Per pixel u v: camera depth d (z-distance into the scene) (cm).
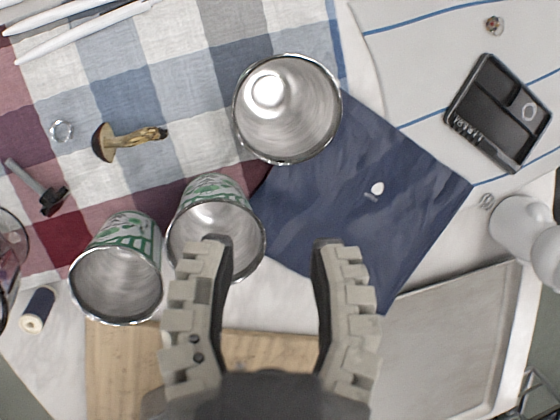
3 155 34.0
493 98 39.7
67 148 35.0
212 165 38.3
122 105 34.4
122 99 34.2
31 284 40.0
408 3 34.9
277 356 48.4
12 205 36.1
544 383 175.2
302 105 35.7
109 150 34.5
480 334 56.1
